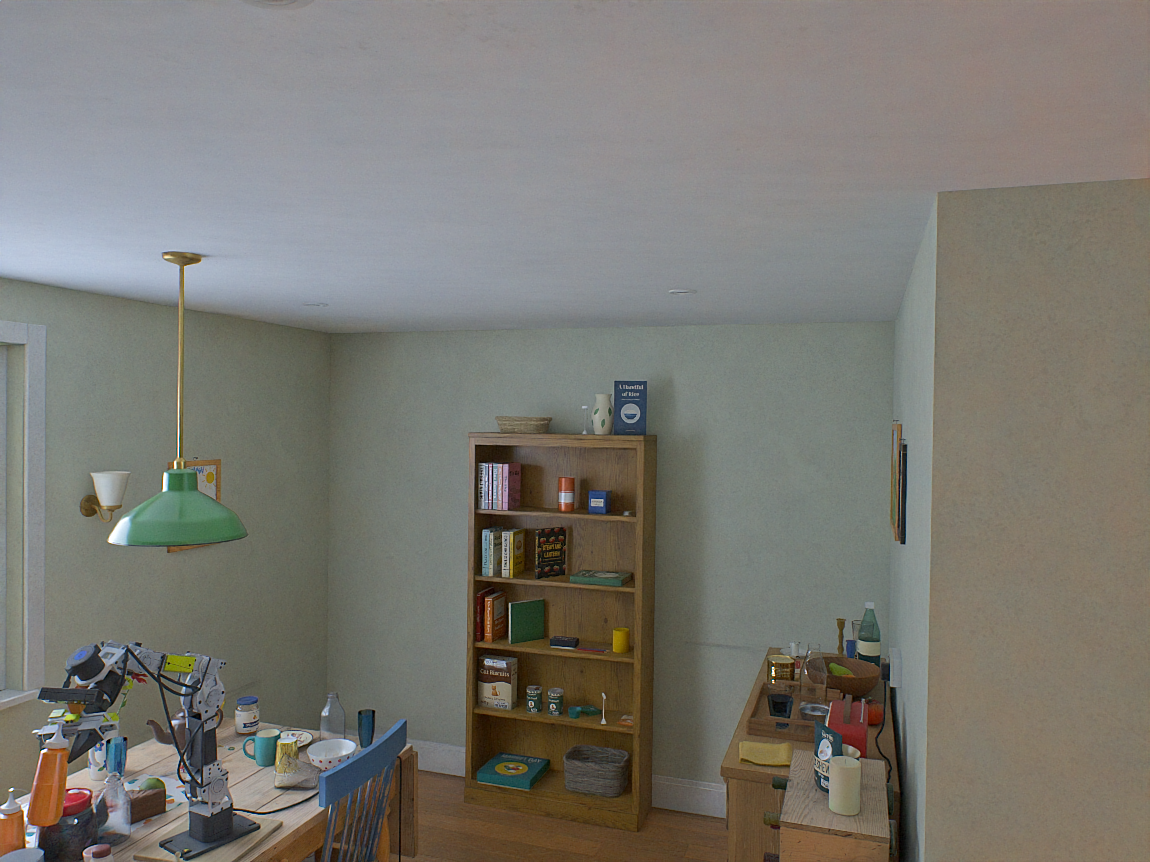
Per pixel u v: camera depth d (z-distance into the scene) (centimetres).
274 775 261.3
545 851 366.0
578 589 418.5
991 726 163.9
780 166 150.9
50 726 183.0
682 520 405.3
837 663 318.5
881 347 376.5
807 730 267.5
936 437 166.5
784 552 390.6
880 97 118.3
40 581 301.2
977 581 164.4
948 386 165.7
